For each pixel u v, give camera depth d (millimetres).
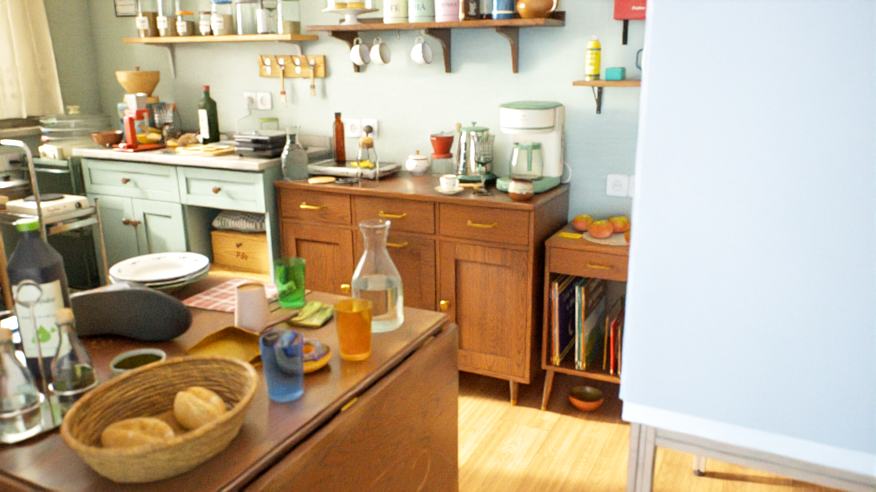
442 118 2875
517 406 2606
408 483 1347
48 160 3255
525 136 2594
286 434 1020
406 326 1418
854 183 787
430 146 2934
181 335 1354
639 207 906
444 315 1475
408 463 1336
